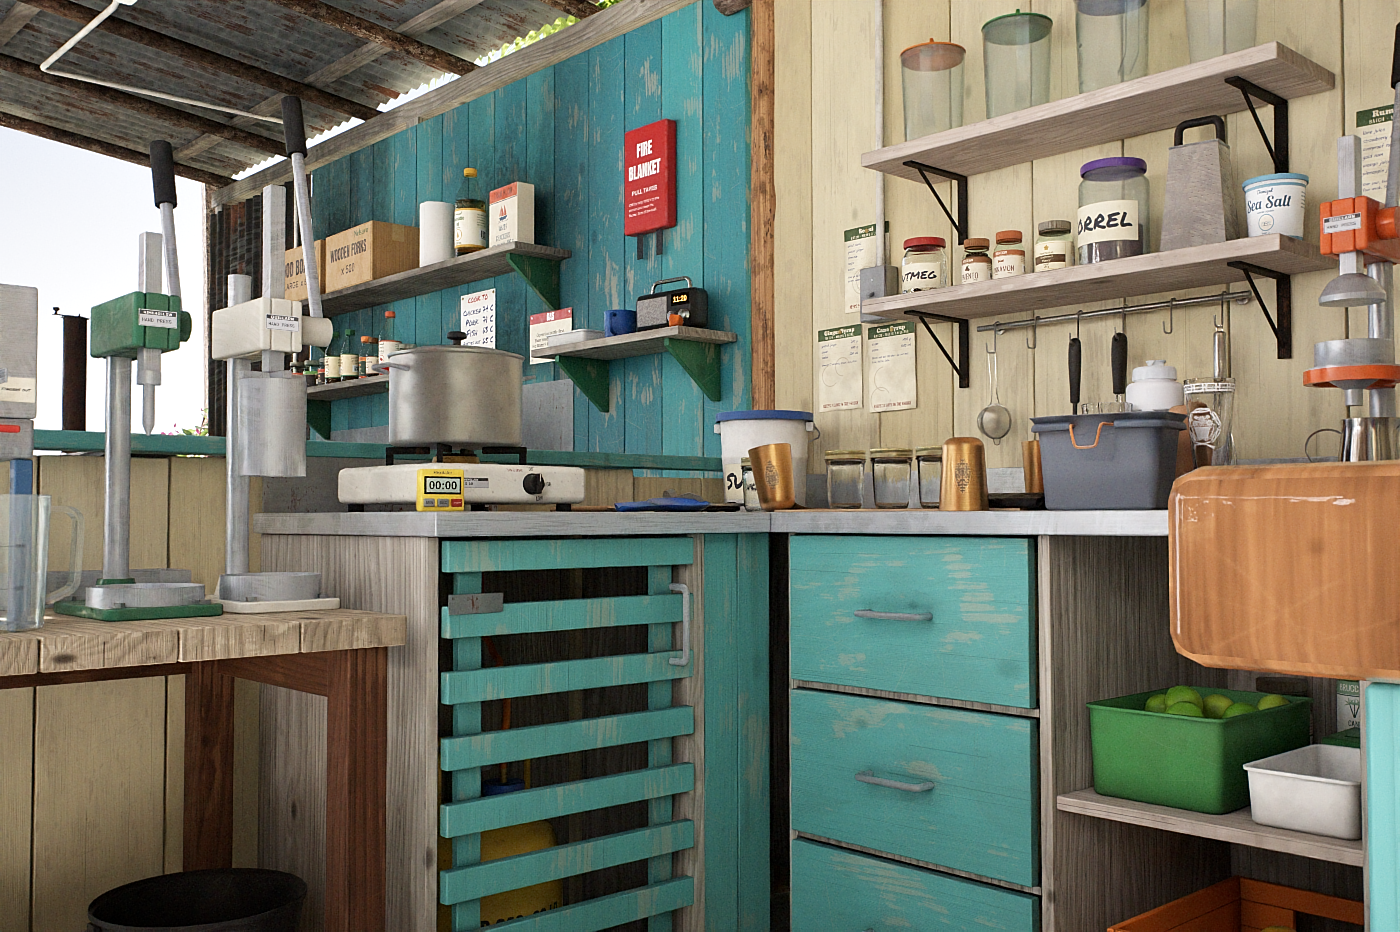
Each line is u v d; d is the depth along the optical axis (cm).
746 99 328.3
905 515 200.5
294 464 184.7
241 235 558.0
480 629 184.0
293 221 519.2
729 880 218.6
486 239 414.9
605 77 370.7
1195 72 209.8
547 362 388.7
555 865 191.8
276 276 187.0
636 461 281.1
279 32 435.3
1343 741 186.4
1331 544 20.4
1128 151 243.0
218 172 590.7
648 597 205.3
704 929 214.3
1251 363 225.0
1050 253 238.3
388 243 431.7
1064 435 191.3
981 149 249.7
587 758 265.1
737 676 221.6
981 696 191.8
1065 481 191.9
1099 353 246.5
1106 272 220.8
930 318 263.1
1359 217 178.7
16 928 198.9
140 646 150.3
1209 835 168.8
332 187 494.7
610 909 198.5
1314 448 216.8
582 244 377.2
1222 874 219.3
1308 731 191.3
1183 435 199.2
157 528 214.7
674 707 209.7
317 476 229.7
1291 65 204.1
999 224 264.1
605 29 374.7
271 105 492.1
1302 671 21.1
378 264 429.1
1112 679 197.0
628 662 202.2
